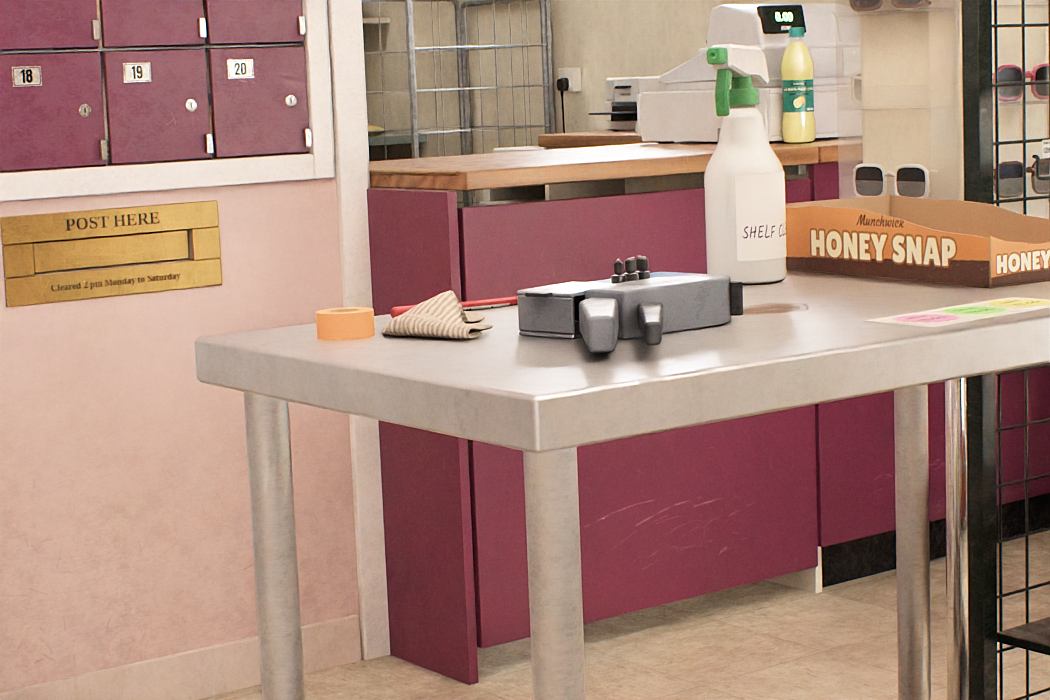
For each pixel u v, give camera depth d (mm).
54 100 3280
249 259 3532
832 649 3682
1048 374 4441
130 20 3348
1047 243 1889
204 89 3441
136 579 3453
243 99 3488
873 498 4136
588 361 1480
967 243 1872
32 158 3266
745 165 1948
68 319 3337
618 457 3718
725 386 1427
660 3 5965
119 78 3345
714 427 3855
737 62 1939
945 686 3433
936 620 3845
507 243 3523
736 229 1955
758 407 1448
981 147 2185
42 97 3267
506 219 3518
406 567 3682
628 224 3684
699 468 3841
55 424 3339
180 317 3461
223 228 3496
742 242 1955
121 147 3358
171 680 3497
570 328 1607
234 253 3513
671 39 5943
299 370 1578
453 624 3574
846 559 4161
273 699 1741
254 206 3529
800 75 4061
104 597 3420
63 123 3293
